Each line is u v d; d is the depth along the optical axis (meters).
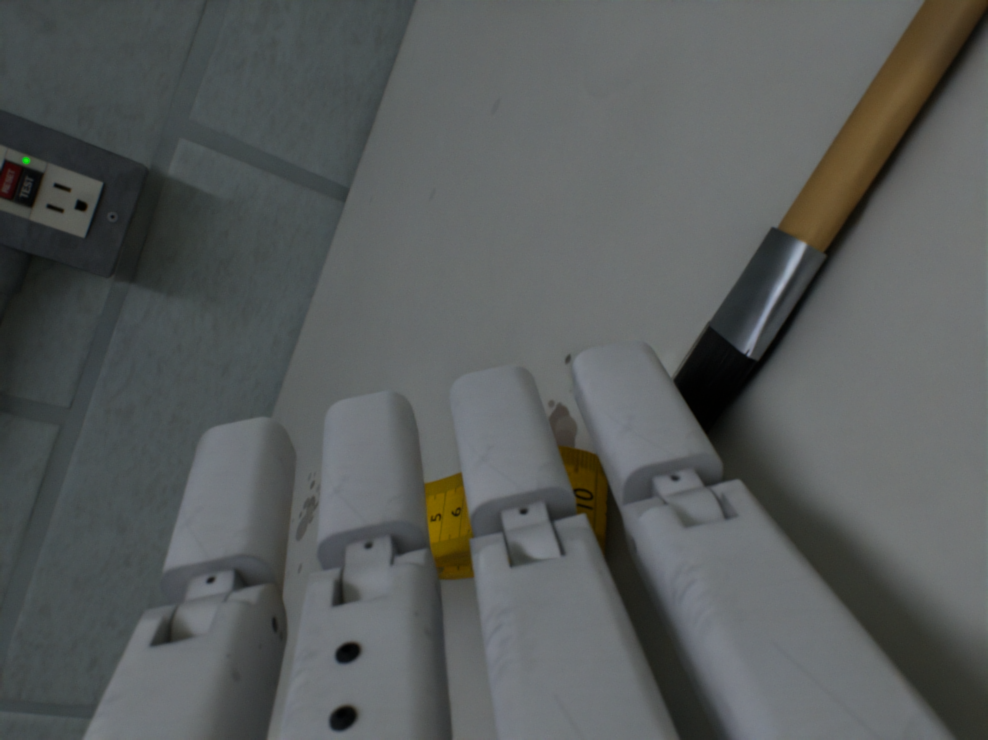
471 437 0.099
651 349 0.111
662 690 0.118
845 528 0.099
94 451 0.464
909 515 0.091
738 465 0.119
